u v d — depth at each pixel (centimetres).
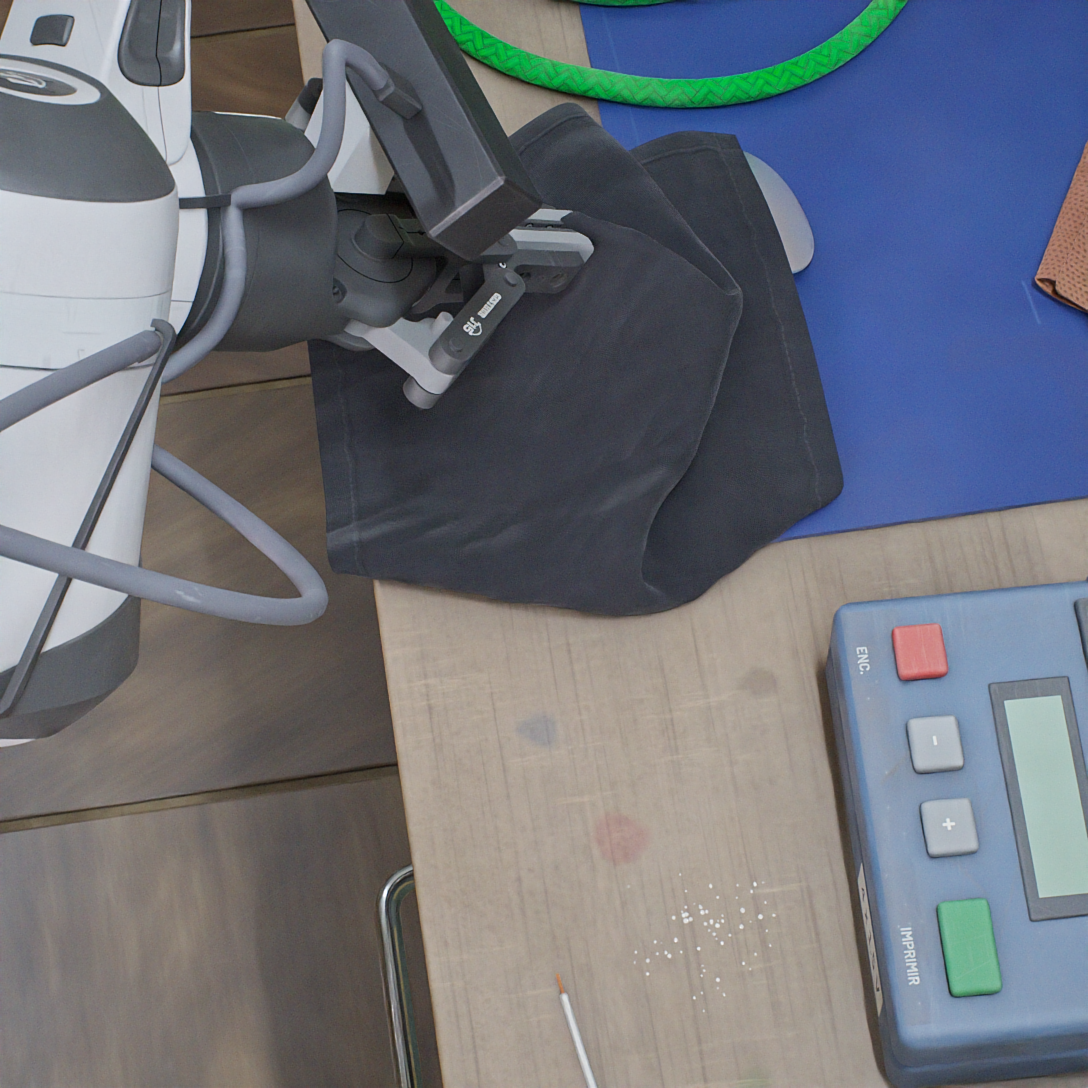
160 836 193.3
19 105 80.1
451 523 105.9
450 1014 99.1
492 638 105.1
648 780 102.7
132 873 192.2
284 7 222.3
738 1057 98.3
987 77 115.0
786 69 114.0
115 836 193.3
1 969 189.4
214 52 220.6
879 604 99.8
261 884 191.8
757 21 116.3
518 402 107.9
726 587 105.9
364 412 108.9
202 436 206.3
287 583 201.2
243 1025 187.6
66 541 81.6
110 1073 186.4
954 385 109.0
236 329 96.7
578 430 106.5
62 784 195.0
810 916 100.4
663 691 104.1
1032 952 94.3
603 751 103.2
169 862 192.5
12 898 191.5
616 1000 99.2
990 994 93.7
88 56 92.0
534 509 105.6
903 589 105.8
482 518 105.9
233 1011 188.1
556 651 104.9
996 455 107.7
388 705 197.2
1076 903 94.9
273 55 220.4
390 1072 186.2
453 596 105.8
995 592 100.0
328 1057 186.7
